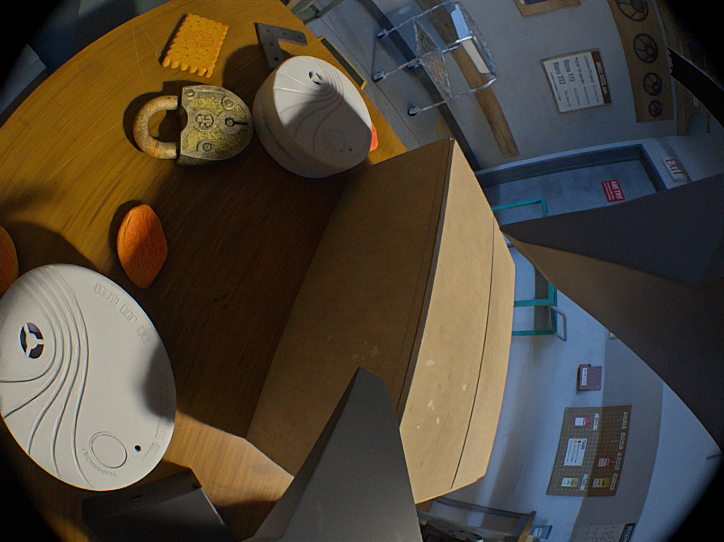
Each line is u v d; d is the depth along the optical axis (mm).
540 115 2109
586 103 1735
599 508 731
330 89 197
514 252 2160
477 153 2813
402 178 198
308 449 122
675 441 603
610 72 1338
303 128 174
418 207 169
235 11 160
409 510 54
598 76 1442
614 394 1097
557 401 1341
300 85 173
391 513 51
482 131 2551
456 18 1311
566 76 1630
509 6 1330
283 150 184
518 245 57
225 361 155
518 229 54
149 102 111
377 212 194
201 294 149
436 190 167
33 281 53
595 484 828
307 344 166
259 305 179
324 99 191
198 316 146
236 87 170
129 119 111
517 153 2582
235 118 154
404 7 1661
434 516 963
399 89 1916
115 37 85
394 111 1801
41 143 64
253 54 179
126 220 110
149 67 114
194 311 144
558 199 2273
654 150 1495
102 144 99
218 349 153
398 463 64
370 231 187
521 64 1761
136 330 92
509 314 255
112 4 170
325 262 201
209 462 131
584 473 939
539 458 1200
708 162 938
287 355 172
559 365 1460
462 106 2389
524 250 55
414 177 189
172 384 101
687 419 607
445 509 1328
